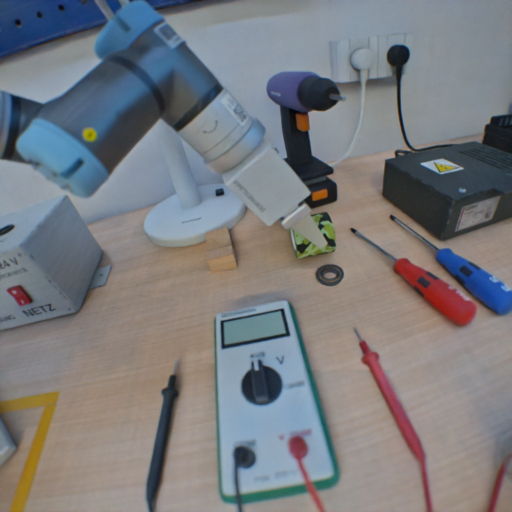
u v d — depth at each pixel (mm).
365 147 618
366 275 324
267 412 186
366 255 352
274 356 223
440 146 596
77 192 174
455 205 305
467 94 574
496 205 324
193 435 210
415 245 349
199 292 350
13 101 187
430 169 365
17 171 484
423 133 620
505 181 310
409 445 172
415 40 483
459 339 235
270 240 413
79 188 165
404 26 464
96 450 206
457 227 330
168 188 586
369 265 336
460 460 162
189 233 430
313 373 240
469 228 339
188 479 183
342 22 446
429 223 354
